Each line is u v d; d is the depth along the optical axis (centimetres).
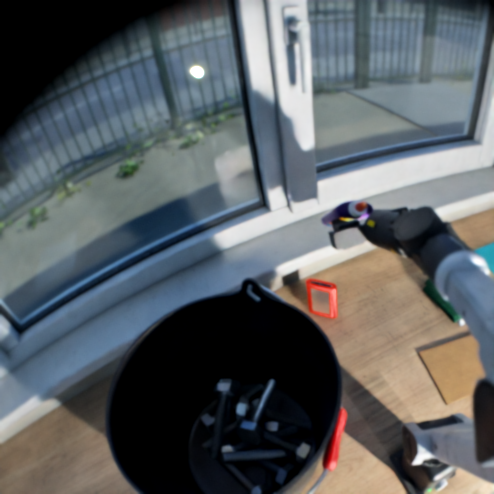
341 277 86.7
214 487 63.1
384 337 78.1
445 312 79.6
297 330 56.8
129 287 67.0
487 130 76.8
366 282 85.8
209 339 61.4
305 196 70.9
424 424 52.9
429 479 55.7
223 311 58.1
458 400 70.8
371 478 64.1
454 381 72.4
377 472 64.6
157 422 58.1
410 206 80.5
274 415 64.4
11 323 56.6
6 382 60.1
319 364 55.9
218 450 59.7
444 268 34.8
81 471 64.4
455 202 81.9
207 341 61.5
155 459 54.0
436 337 78.0
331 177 70.3
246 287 54.0
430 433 48.7
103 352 62.5
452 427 47.9
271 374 69.8
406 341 77.6
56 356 62.6
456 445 39.1
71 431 68.7
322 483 63.8
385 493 62.7
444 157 79.2
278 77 46.5
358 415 69.9
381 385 72.8
